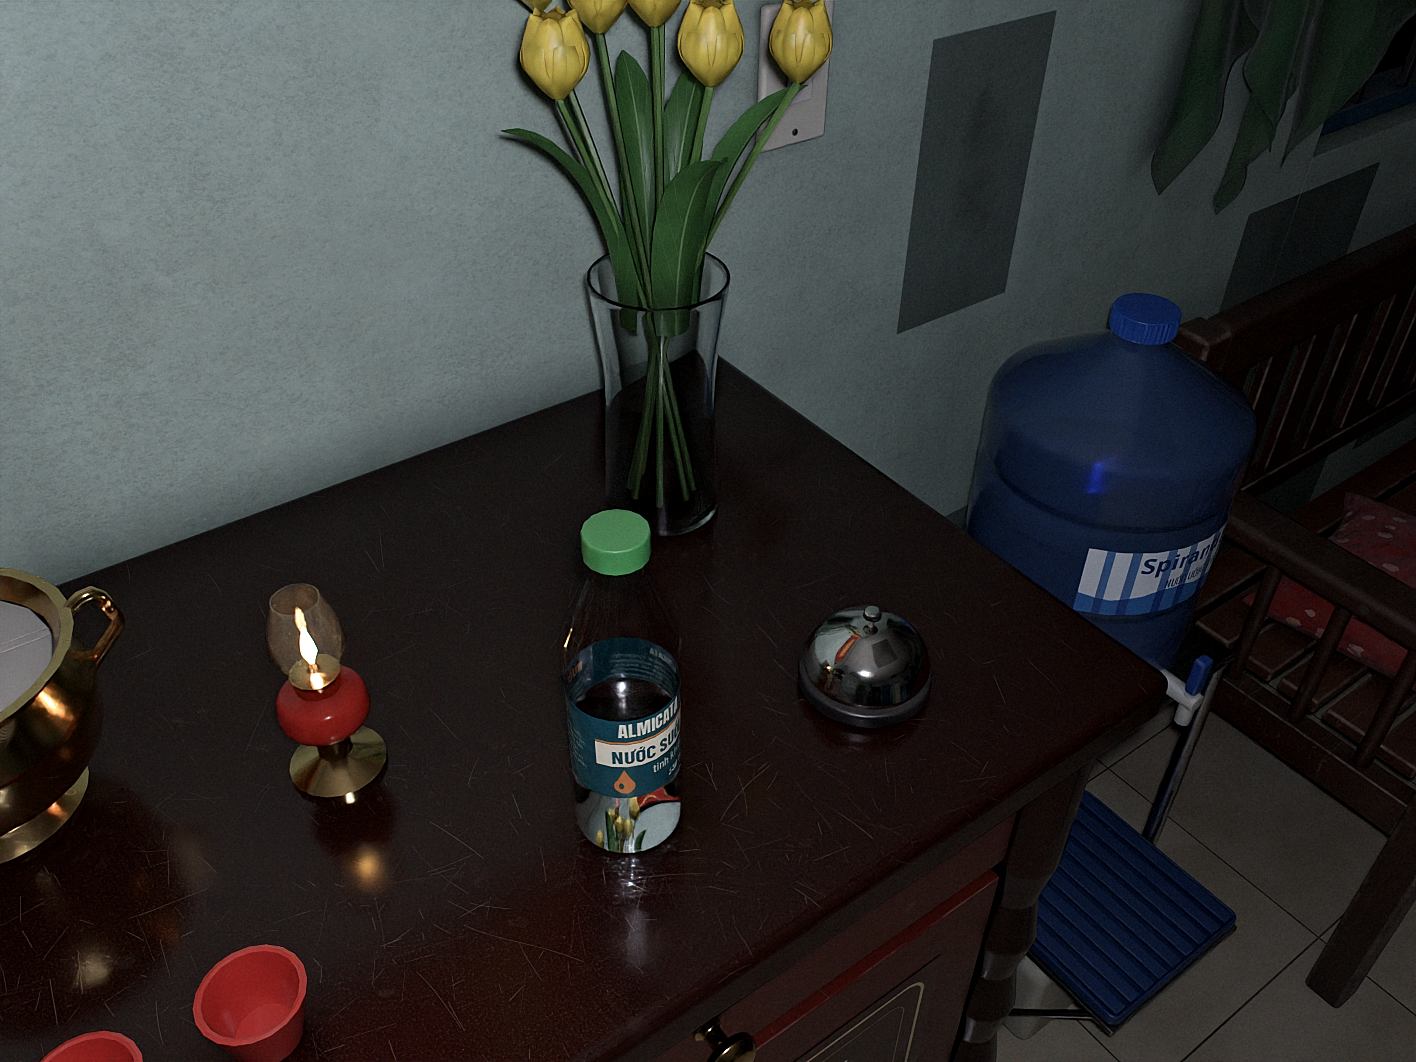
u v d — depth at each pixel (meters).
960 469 1.483
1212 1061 1.672
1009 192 1.259
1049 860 0.876
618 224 0.748
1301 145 1.568
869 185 1.130
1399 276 1.753
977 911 0.897
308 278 0.844
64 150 0.711
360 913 0.641
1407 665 1.455
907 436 1.379
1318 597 1.687
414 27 0.797
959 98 1.141
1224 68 1.294
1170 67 1.313
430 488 0.931
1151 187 1.412
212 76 0.739
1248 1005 1.737
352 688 0.680
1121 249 1.442
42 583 0.662
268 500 0.918
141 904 0.644
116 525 0.855
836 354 1.228
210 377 0.839
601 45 0.711
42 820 0.667
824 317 1.188
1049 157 1.269
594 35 0.879
